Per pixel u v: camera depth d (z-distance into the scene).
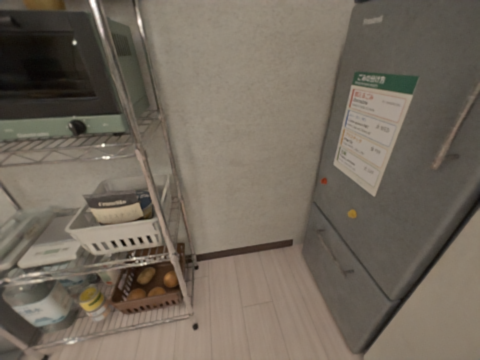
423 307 0.489
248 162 0.897
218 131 0.799
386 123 0.509
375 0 0.505
